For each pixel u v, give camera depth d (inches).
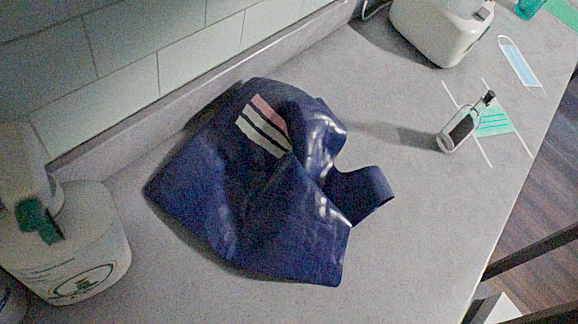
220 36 19.41
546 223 76.90
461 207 24.57
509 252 70.03
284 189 18.94
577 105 104.85
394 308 19.59
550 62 38.44
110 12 13.14
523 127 31.18
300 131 19.99
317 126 20.49
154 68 16.97
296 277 18.46
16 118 12.89
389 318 19.23
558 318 31.21
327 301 18.75
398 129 26.60
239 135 21.23
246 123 21.11
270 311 17.71
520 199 78.29
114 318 15.68
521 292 66.11
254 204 19.30
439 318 20.03
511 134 30.19
